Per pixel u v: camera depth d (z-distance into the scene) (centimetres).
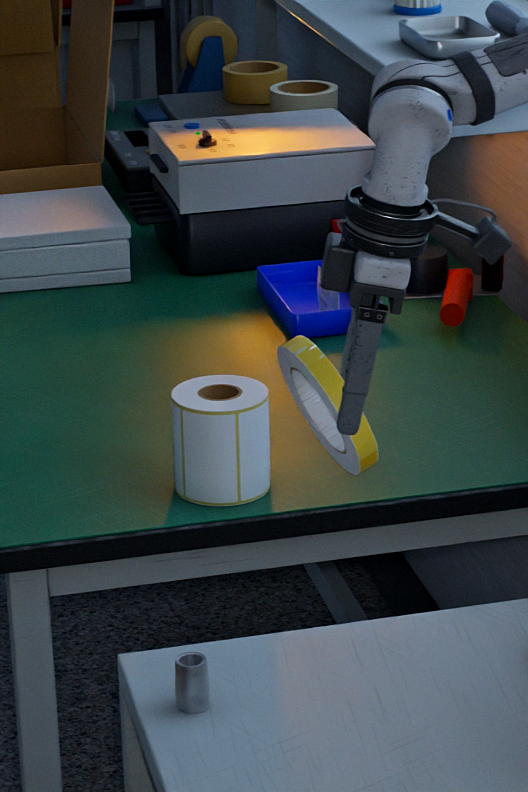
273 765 167.3
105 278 268.8
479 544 297.9
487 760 167.3
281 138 274.5
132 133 320.4
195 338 249.1
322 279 148.1
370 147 270.7
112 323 254.8
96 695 323.8
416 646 185.6
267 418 203.4
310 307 258.1
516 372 236.1
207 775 166.1
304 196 271.0
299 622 345.2
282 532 202.2
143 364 241.1
